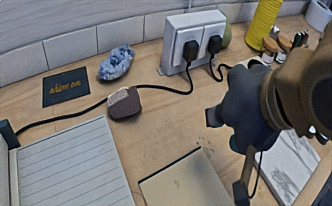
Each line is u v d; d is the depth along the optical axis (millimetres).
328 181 1524
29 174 310
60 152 346
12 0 366
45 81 484
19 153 326
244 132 248
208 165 422
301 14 1116
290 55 196
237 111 249
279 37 680
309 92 149
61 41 485
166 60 544
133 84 528
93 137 377
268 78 218
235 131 264
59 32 476
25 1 386
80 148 359
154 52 617
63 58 515
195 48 502
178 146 444
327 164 472
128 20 562
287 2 953
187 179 397
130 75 545
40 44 455
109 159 358
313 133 505
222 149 456
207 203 374
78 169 336
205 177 405
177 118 487
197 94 544
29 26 422
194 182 396
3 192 252
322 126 149
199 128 480
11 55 422
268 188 413
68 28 485
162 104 505
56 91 471
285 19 990
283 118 202
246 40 739
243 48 720
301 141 484
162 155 425
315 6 993
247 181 236
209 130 481
